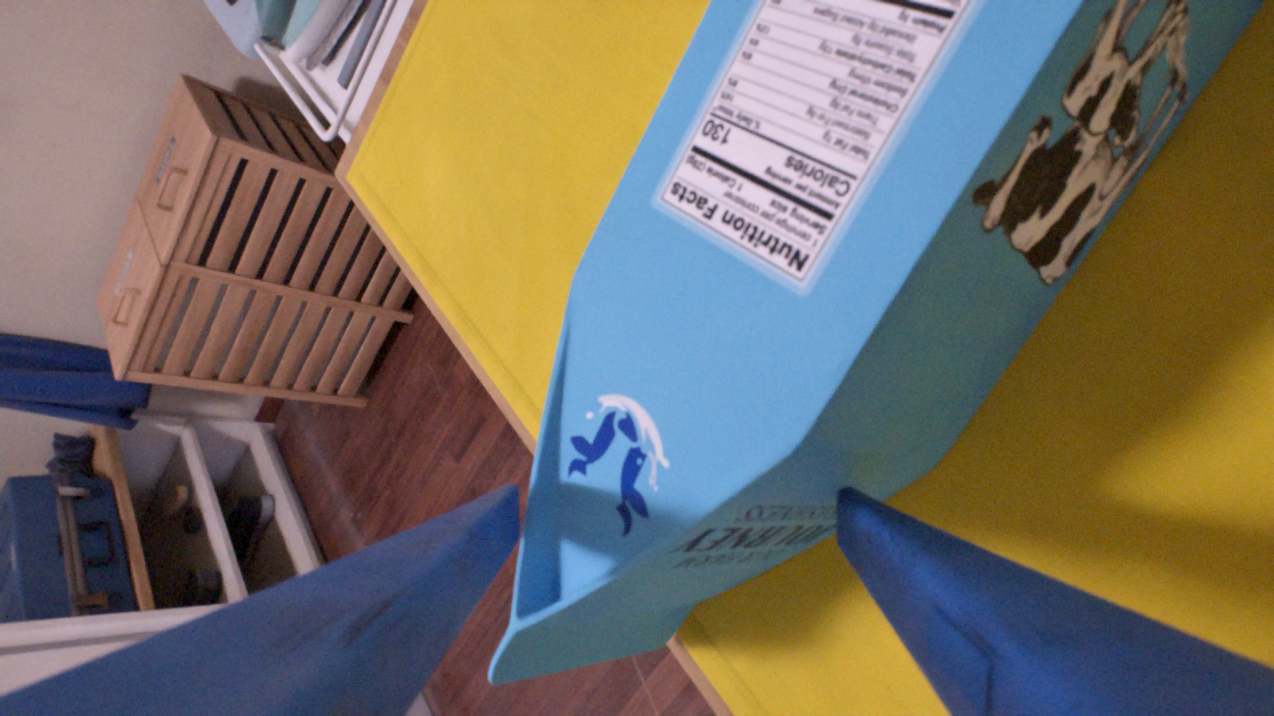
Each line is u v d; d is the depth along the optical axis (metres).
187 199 1.522
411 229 0.400
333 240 1.785
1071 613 0.100
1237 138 0.172
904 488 0.211
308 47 0.574
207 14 1.711
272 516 2.284
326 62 0.590
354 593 0.110
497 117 0.362
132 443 2.245
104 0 1.594
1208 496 0.167
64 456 2.036
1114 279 0.184
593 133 0.316
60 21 1.576
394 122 0.428
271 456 2.364
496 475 1.716
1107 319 0.184
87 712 0.075
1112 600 0.176
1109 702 0.077
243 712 0.076
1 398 1.803
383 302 2.053
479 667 1.667
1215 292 0.171
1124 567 0.175
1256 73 0.171
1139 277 0.181
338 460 2.193
